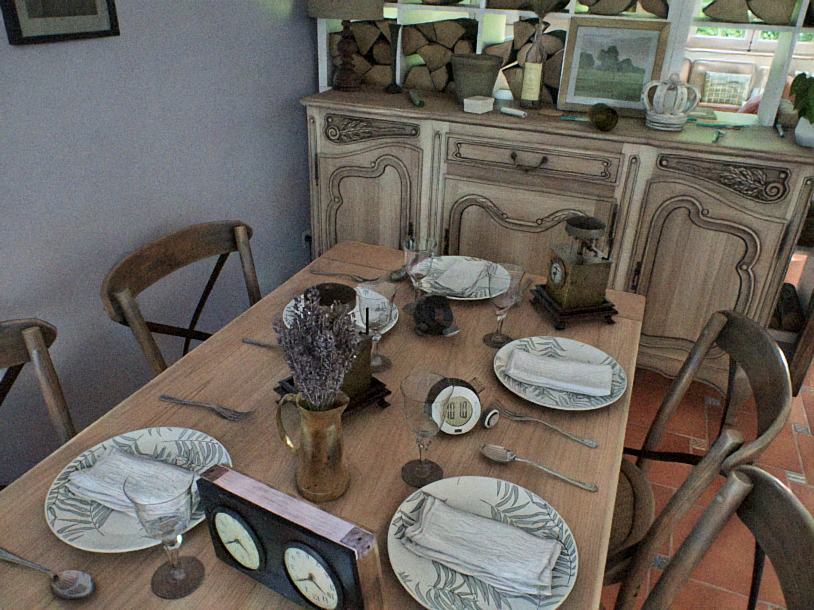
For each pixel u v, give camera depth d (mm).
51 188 1795
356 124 2507
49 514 931
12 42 1592
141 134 2066
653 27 2297
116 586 855
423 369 1346
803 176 2015
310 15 2533
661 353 2427
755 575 939
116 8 1877
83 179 1890
